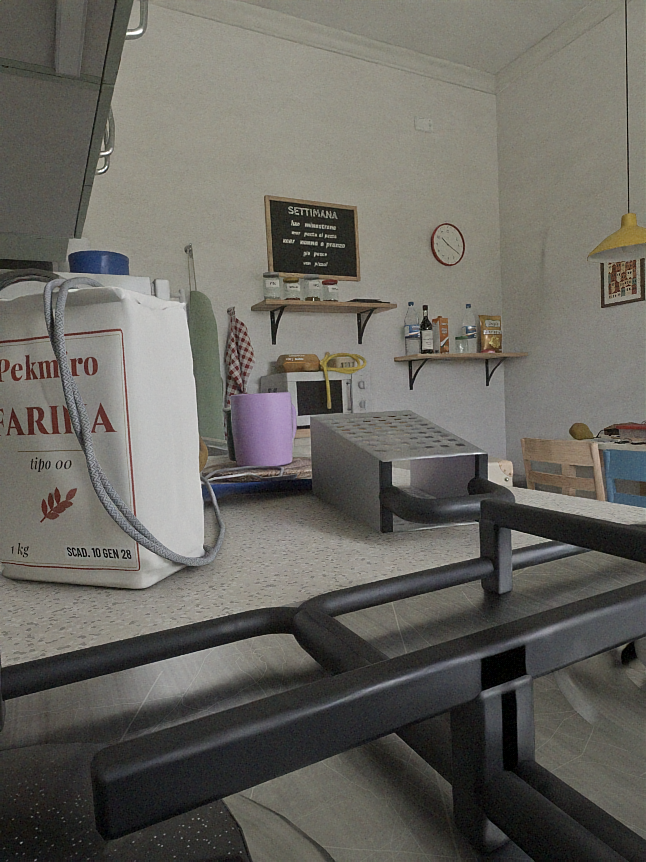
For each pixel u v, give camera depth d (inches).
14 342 12.12
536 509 8.88
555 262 130.21
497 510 9.54
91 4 24.97
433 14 115.67
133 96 103.09
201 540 13.56
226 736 3.34
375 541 14.55
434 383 137.13
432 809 4.82
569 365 128.94
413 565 12.38
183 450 12.59
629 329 115.24
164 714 6.52
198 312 106.93
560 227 128.26
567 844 3.63
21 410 11.95
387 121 128.20
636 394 114.96
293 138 117.82
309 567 12.62
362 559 13.02
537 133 131.96
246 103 112.90
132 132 103.24
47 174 42.72
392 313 130.77
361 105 124.95
